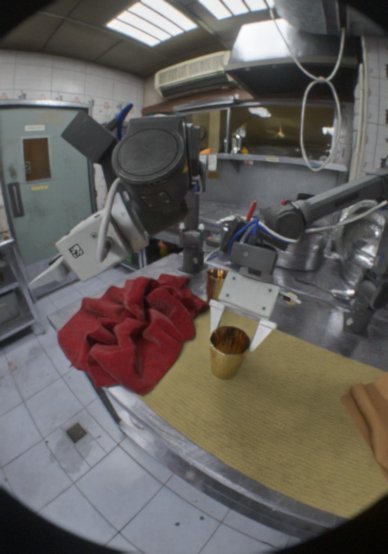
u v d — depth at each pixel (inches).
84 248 6.75
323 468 7.40
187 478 22.91
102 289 24.87
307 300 24.07
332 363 14.87
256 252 11.11
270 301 13.51
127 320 17.10
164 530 17.43
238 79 45.82
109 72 66.46
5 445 23.88
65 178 73.16
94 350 13.82
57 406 37.20
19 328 49.89
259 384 13.69
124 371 13.05
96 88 65.75
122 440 33.26
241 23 38.35
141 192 5.85
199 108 66.92
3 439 24.87
